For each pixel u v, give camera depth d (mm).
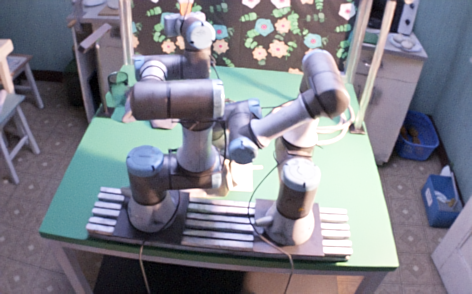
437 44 2398
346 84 1689
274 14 1546
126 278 1506
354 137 1412
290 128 826
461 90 2297
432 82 2593
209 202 1087
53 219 1038
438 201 2041
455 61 2403
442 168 2486
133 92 713
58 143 2419
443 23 2292
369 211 1149
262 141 838
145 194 920
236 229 1027
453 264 1722
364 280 1123
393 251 1038
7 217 1927
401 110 2115
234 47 1657
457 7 2199
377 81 2018
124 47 1633
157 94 716
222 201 1094
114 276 1506
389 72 1972
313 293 1517
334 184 1227
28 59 2384
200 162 872
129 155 900
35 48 2762
